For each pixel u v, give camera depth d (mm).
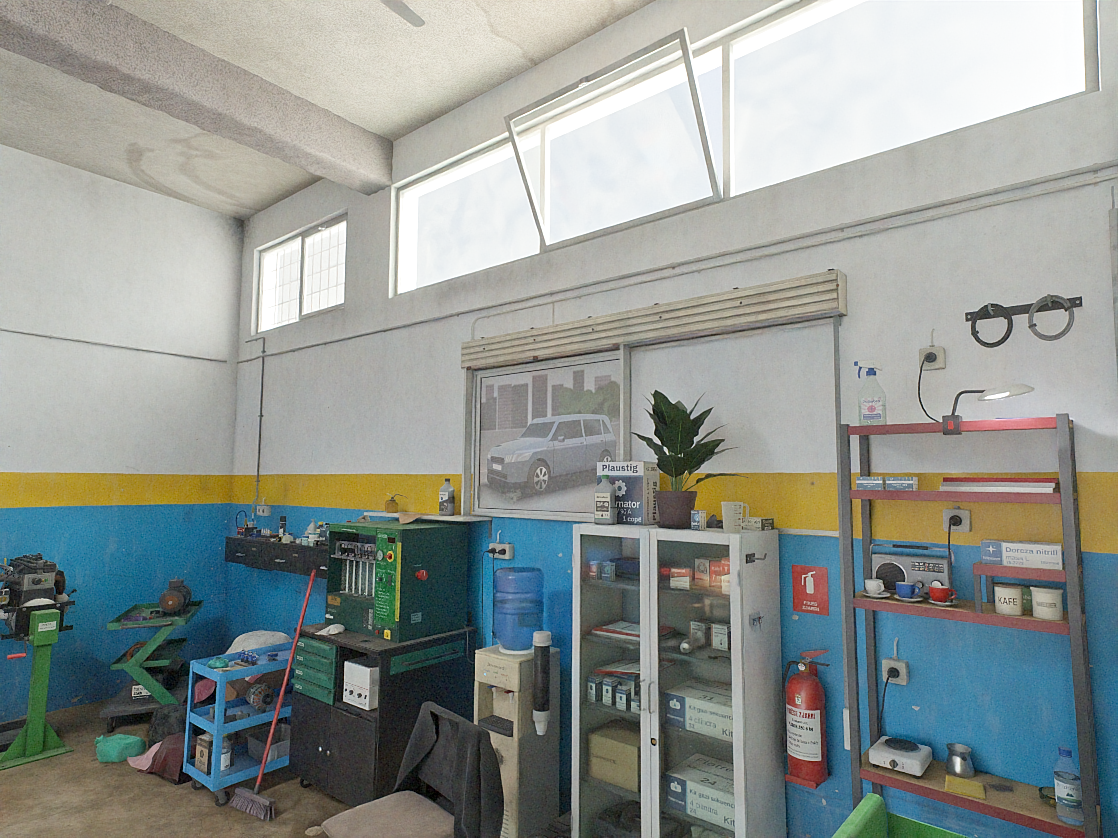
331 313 5472
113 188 5786
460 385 4381
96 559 5560
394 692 3542
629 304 3547
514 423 4012
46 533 5317
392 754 3517
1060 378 2347
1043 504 2353
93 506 5559
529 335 3833
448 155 4624
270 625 5751
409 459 4677
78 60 3630
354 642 3652
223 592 6313
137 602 5771
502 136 4310
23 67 4261
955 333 2559
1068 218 2367
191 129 4941
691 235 3332
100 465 5609
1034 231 2426
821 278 2773
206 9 3697
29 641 4423
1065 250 2365
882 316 2730
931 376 2601
